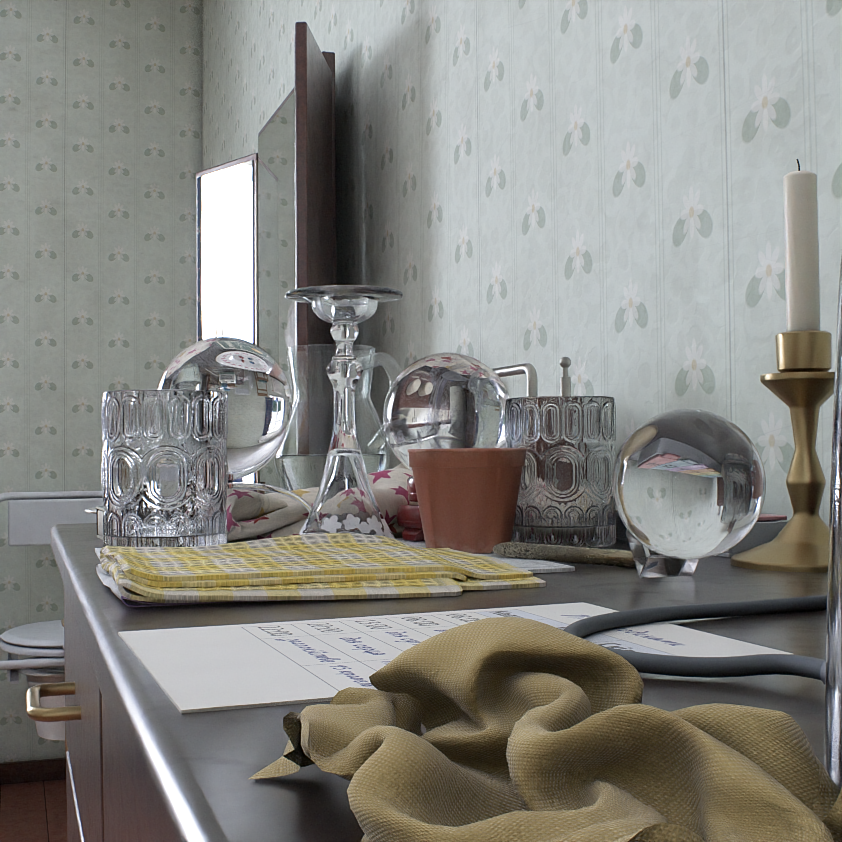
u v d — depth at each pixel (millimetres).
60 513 3274
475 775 230
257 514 872
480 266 1430
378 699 268
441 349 1562
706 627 464
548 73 1245
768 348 882
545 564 693
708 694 340
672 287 1012
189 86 3555
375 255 1846
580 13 1173
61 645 2847
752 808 190
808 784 209
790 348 688
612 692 261
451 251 1525
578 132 1180
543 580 608
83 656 778
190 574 559
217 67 3298
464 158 1480
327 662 393
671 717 212
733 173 924
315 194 1760
